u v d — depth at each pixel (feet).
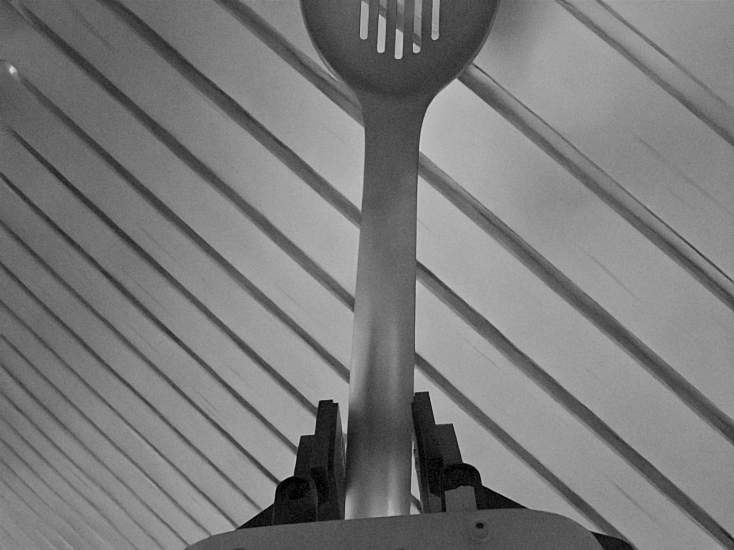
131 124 1.247
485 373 1.103
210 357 1.473
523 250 1.002
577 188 0.877
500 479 1.202
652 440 1.002
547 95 0.840
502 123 0.887
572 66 0.808
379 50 0.925
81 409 1.919
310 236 1.154
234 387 1.481
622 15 0.754
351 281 1.156
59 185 1.454
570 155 0.898
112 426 1.870
